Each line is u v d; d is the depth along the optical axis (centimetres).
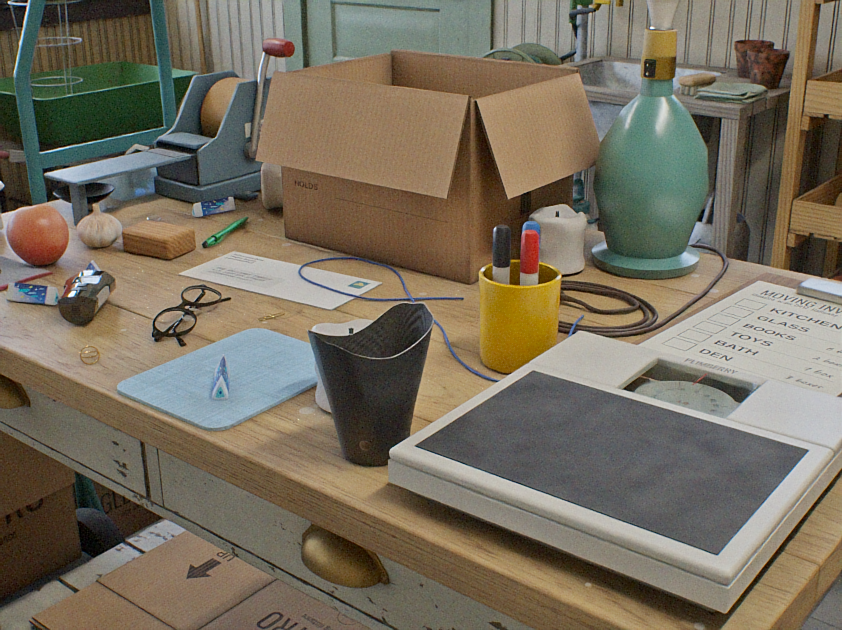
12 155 382.9
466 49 383.3
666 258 134.6
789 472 80.3
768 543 74.2
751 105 269.2
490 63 149.2
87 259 143.3
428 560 82.2
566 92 138.0
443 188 125.1
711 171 336.9
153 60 487.6
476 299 128.1
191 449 98.7
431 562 82.1
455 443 84.9
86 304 120.3
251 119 170.1
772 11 310.5
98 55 465.1
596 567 77.8
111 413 105.9
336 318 122.9
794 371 107.2
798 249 319.9
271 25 441.3
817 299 125.5
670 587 71.8
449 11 383.1
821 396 92.2
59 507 194.3
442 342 116.4
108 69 461.9
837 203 278.8
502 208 134.4
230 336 117.4
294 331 119.5
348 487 88.4
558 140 135.0
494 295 105.7
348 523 87.1
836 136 309.3
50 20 442.0
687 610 73.1
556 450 83.7
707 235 300.8
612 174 131.3
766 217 329.9
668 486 78.6
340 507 87.2
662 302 126.5
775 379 105.5
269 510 101.3
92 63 463.8
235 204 167.3
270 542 102.7
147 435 102.8
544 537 77.3
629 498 77.1
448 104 125.3
